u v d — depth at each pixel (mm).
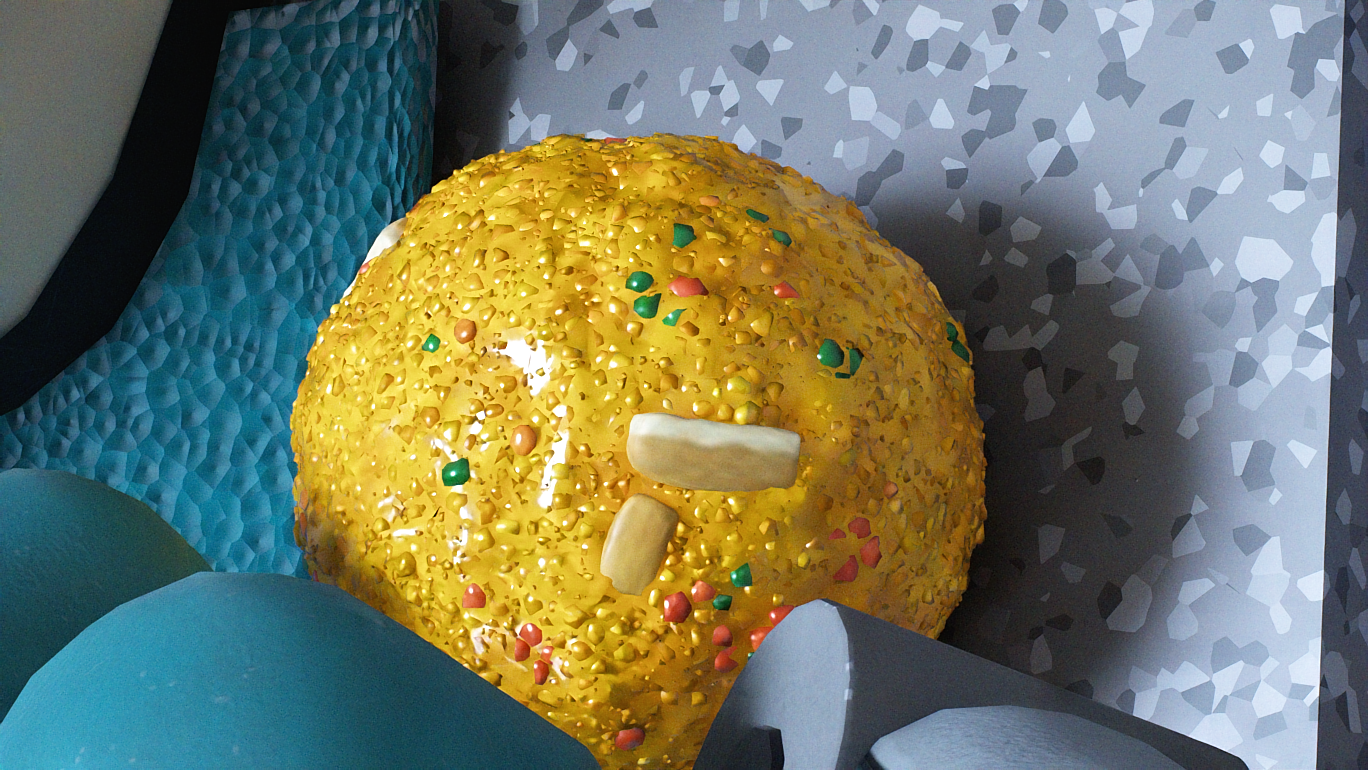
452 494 227
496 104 293
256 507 295
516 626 228
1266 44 248
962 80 264
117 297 303
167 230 302
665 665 227
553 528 225
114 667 155
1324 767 235
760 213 233
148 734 152
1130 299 250
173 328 301
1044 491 252
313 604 157
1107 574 247
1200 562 242
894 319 234
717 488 224
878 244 239
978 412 257
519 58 293
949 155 263
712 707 230
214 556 297
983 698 156
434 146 297
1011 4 262
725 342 226
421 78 289
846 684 153
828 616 158
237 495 296
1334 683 237
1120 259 252
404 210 289
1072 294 254
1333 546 238
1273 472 240
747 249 230
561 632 226
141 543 226
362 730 152
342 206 292
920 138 265
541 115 290
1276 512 240
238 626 155
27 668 216
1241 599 240
